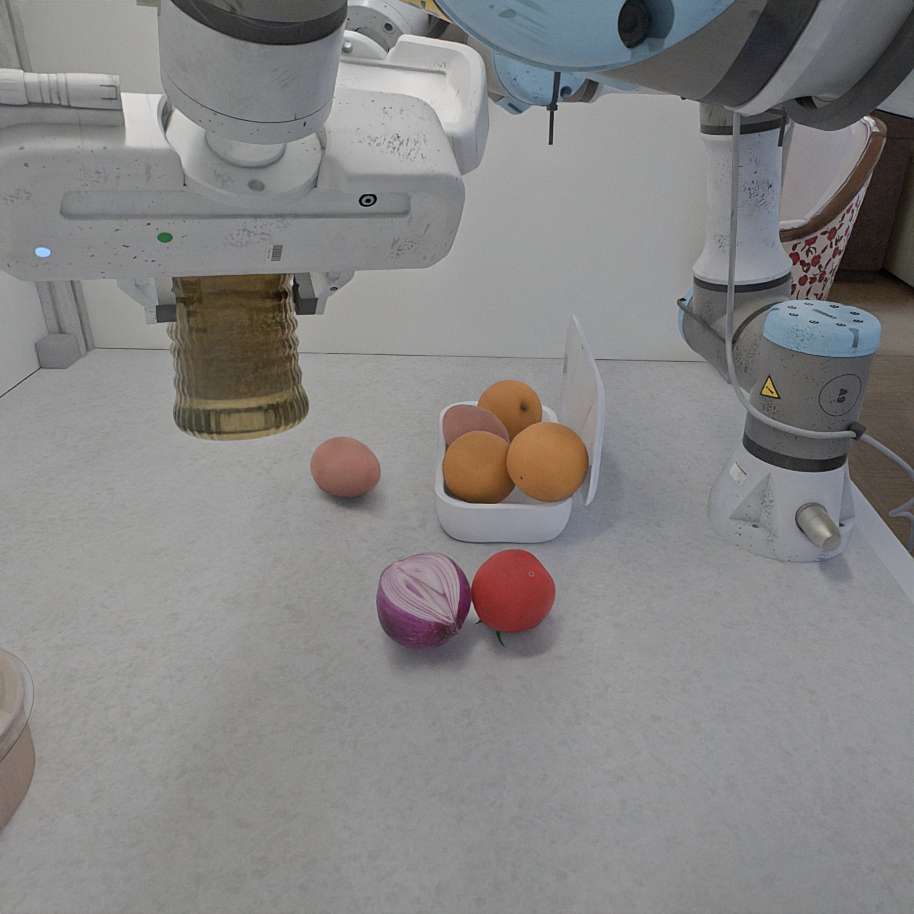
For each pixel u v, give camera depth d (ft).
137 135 0.957
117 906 1.333
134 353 3.588
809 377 2.047
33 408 3.059
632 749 1.641
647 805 1.522
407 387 3.290
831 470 2.178
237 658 1.861
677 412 3.109
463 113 1.551
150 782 1.552
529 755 1.623
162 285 1.259
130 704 1.730
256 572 2.157
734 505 2.287
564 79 1.631
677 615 2.022
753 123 2.108
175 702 1.737
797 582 2.151
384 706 1.736
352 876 1.386
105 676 1.804
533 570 1.856
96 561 2.191
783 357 2.074
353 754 1.619
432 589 1.870
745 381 2.269
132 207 1.025
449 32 1.910
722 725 1.701
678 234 3.330
